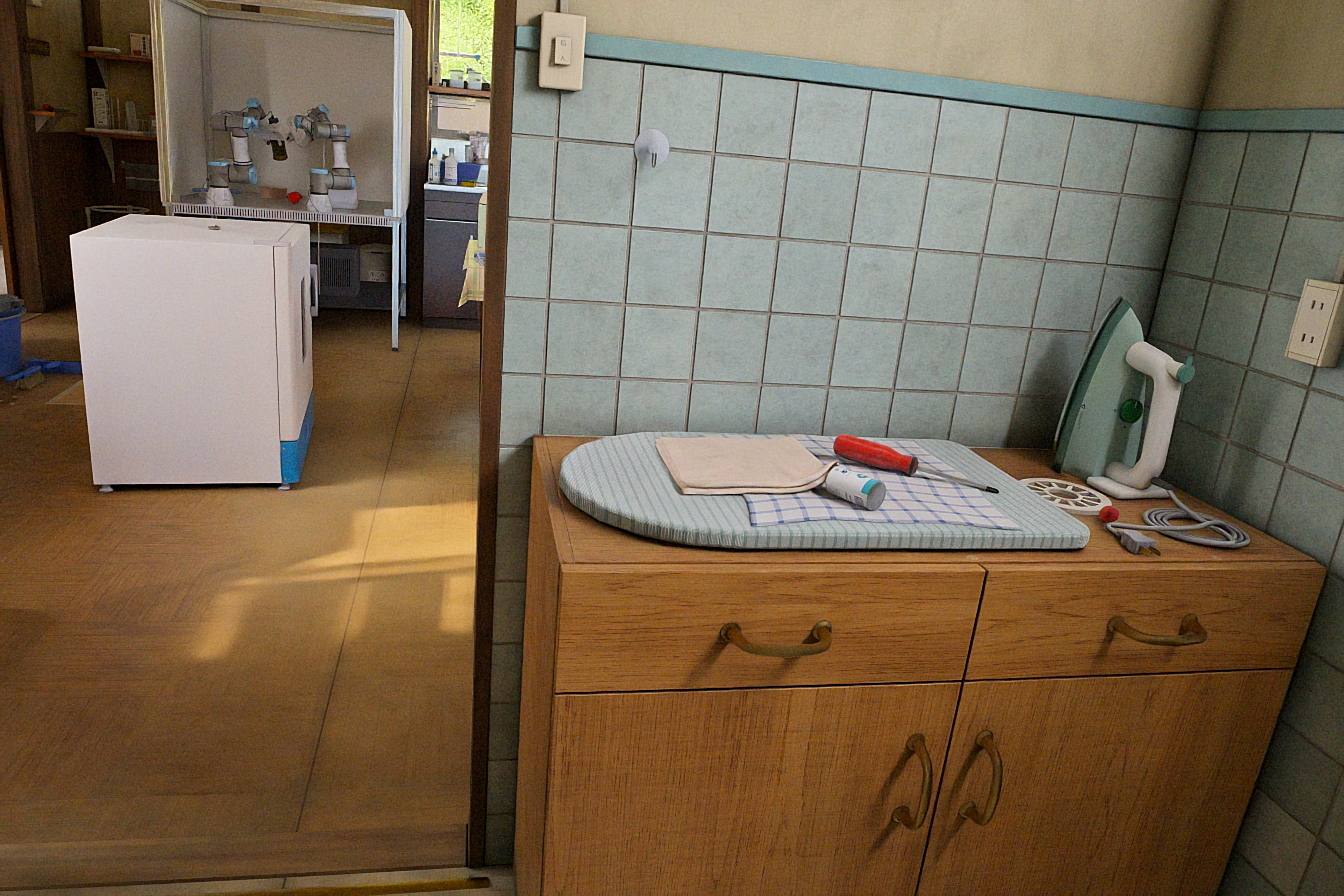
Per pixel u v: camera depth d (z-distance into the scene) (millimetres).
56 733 1767
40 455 3118
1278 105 1239
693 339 1338
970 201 1350
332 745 1818
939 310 1395
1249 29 1288
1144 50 1328
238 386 2889
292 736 1832
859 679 1031
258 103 4721
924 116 1298
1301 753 1181
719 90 1236
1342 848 1118
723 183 1274
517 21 1160
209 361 2842
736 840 1070
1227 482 1314
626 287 1295
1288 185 1222
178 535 2638
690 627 968
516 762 1502
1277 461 1234
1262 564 1109
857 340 1385
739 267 1315
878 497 1074
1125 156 1374
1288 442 1215
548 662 1021
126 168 5731
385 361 4781
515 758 1502
